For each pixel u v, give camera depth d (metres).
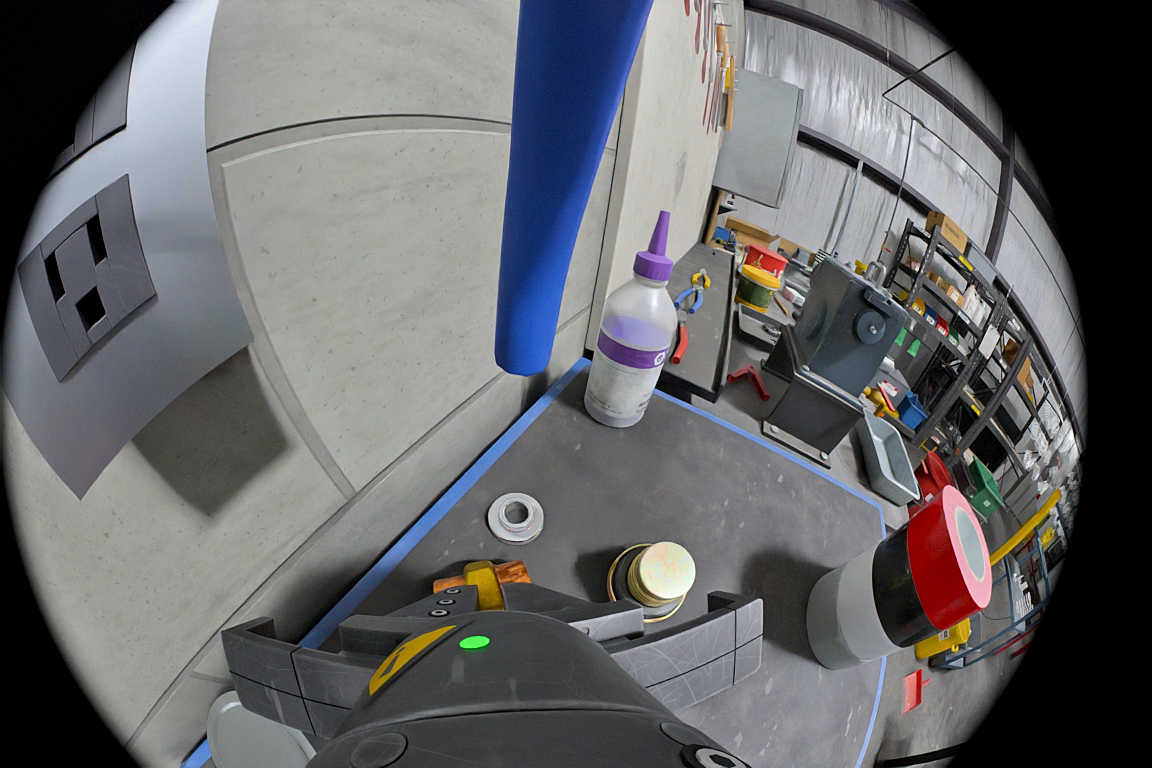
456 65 0.091
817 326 0.335
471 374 0.242
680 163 0.449
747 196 0.961
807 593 0.163
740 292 0.787
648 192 0.361
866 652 0.082
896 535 0.103
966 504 0.062
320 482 0.147
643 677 0.052
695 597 0.174
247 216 0.064
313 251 0.097
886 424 0.397
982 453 1.119
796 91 0.519
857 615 0.100
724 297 0.666
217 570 0.087
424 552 0.189
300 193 0.078
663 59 0.206
